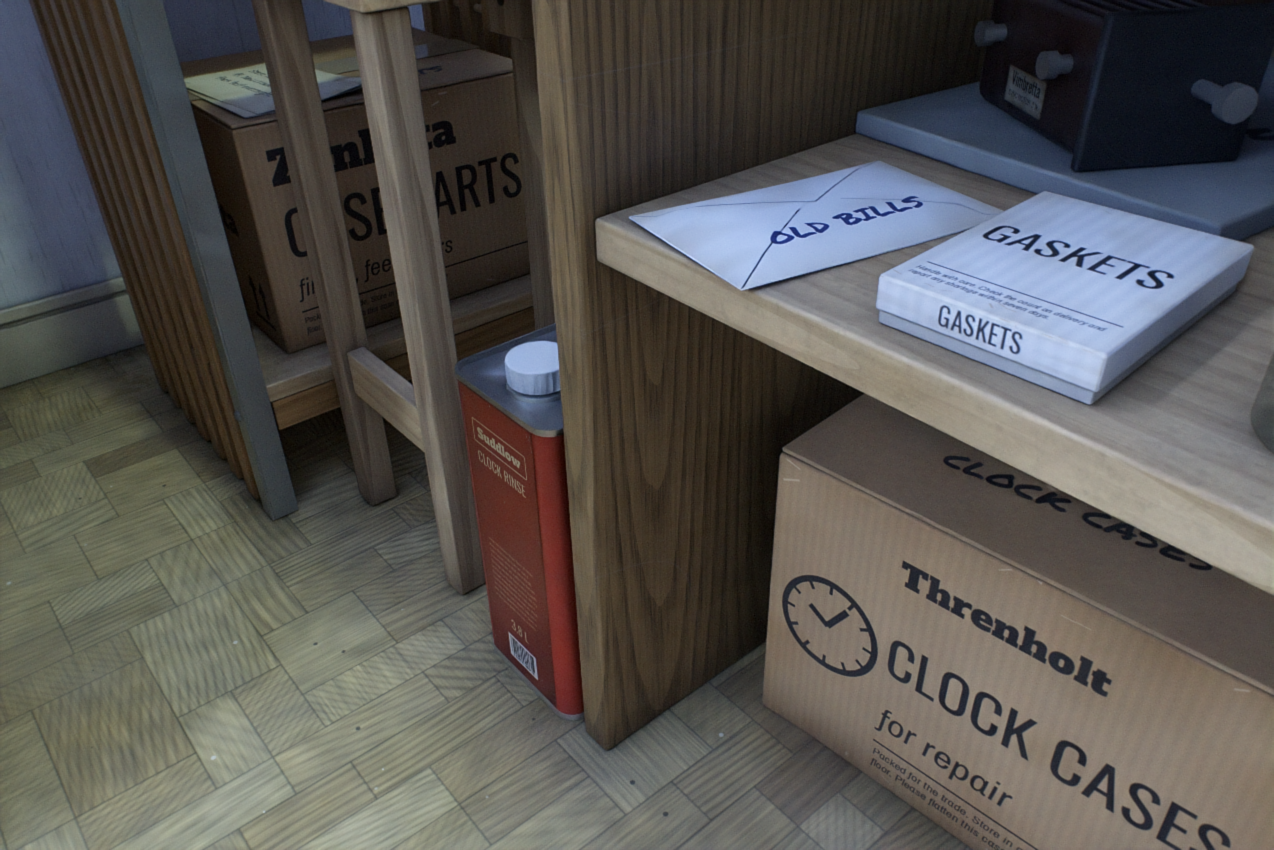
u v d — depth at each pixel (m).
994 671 0.525
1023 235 0.385
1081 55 0.461
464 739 0.675
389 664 0.734
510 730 0.681
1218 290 0.362
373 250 0.873
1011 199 0.471
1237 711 0.434
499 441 0.598
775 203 0.451
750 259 0.405
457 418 0.712
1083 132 0.452
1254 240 0.425
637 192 0.473
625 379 0.522
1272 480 0.284
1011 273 0.356
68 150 1.033
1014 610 0.500
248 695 0.712
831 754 0.659
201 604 0.791
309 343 0.871
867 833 0.610
